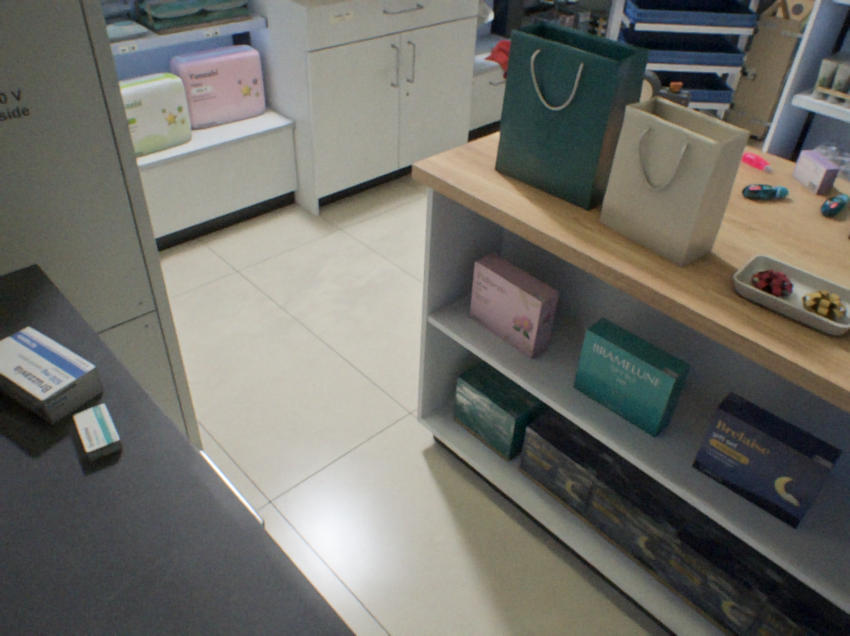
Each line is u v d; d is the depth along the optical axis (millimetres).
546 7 4147
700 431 1473
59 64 1122
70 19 1103
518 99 1372
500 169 1480
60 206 1232
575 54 1245
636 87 1282
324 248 2841
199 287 2588
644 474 1631
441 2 2937
